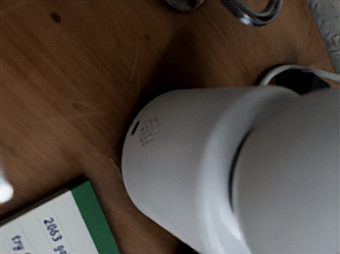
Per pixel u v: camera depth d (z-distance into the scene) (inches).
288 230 3.12
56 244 6.35
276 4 7.09
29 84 6.08
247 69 9.52
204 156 4.54
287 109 3.81
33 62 6.09
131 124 6.92
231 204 4.72
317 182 2.96
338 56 12.38
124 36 7.13
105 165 7.14
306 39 11.12
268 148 3.55
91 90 6.80
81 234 6.64
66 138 6.58
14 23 5.82
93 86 6.82
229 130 4.60
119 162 7.34
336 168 2.90
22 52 5.96
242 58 9.35
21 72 5.98
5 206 6.01
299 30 10.84
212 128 4.67
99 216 6.82
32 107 6.15
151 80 7.63
